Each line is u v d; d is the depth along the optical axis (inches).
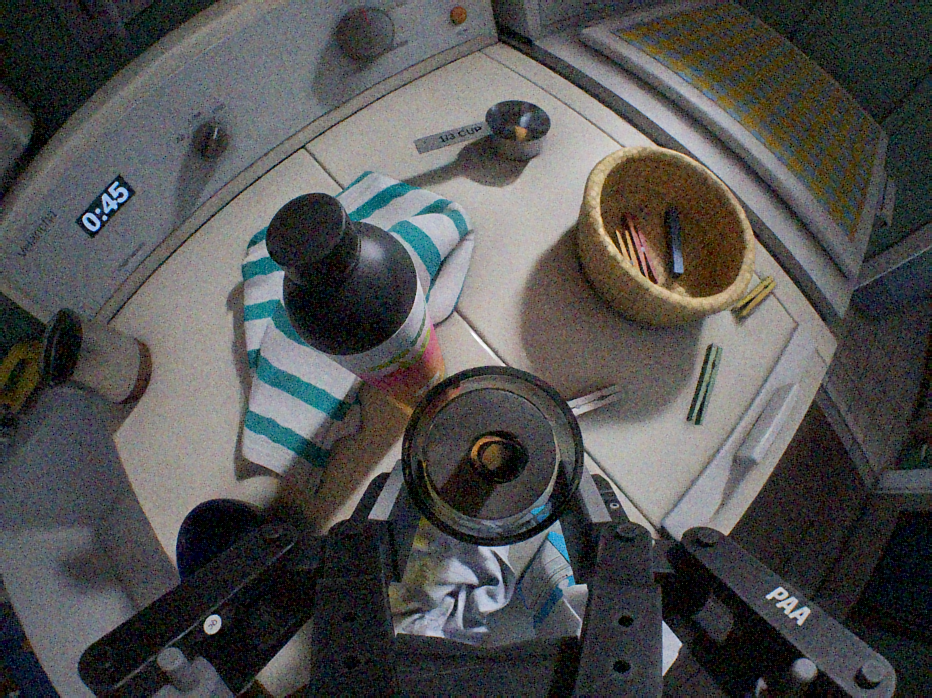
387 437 11.18
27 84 6.12
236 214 13.52
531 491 4.16
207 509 8.52
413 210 12.93
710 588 2.22
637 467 10.88
